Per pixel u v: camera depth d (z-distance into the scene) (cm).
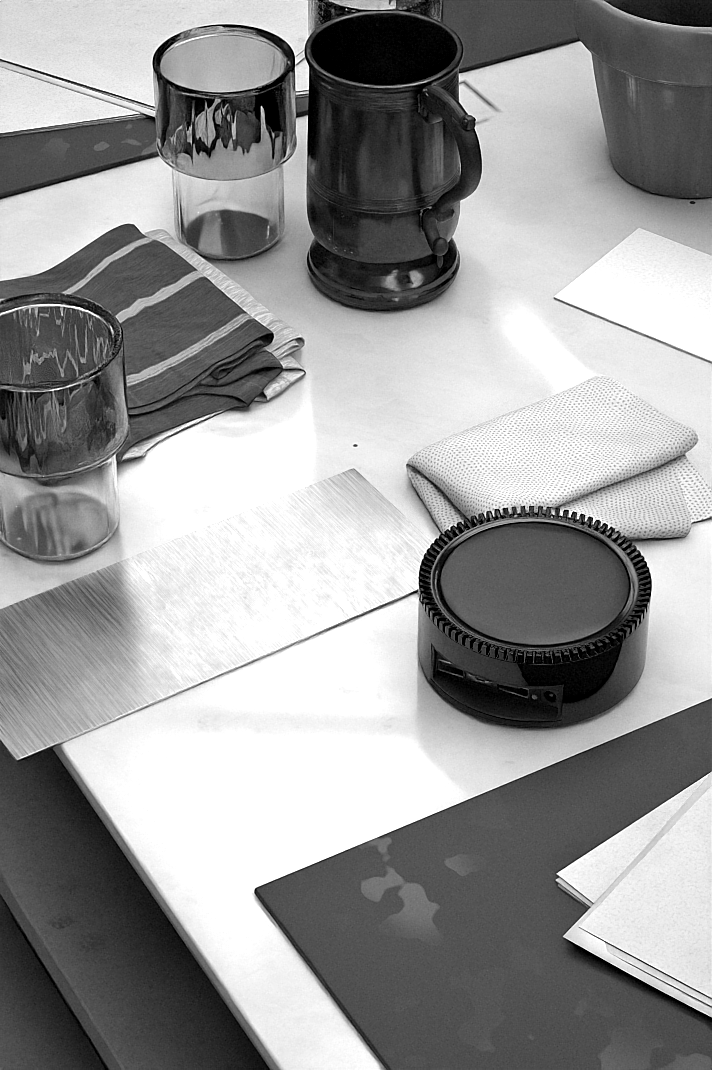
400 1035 114.4
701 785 125.3
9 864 159.3
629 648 128.5
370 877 121.4
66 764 128.6
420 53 154.0
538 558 131.8
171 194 165.7
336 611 135.7
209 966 118.1
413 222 152.3
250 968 117.8
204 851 123.2
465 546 132.6
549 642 127.1
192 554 139.1
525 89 175.2
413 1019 115.1
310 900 120.3
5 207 164.7
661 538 140.2
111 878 158.4
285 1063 113.8
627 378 150.9
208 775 127.0
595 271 158.7
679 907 119.2
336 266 155.9
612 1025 114.8
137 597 136.6
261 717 130.0
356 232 152.7
